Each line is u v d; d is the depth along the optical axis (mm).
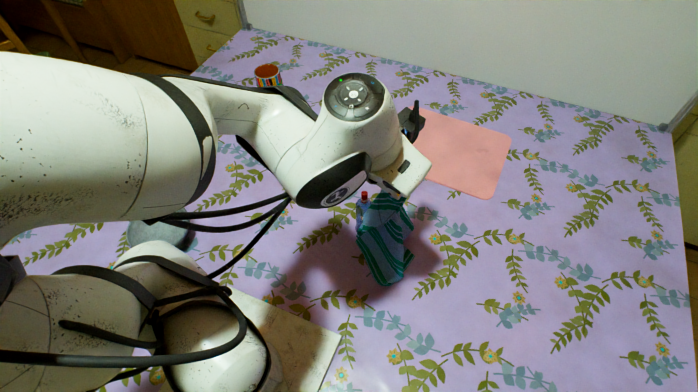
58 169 206
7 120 186
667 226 964
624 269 894
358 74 437
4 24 1543
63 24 2413
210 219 988
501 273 891
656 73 1075
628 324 815
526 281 879
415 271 897
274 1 1413
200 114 292
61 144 204
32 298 290
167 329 424
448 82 1323
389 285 871
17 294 284
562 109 1236
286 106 479
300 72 1363
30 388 279
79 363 232
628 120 1204
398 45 1348
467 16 1174
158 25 2344
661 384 742
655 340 794
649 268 894
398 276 859
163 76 344
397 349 791
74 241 951
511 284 875
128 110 236
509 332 809
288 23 1464
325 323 825
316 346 783
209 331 421
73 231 969
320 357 770
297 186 453
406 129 604
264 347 452
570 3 1033
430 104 1253
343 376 760
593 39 1078
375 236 871
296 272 897
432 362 775
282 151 461
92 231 968
